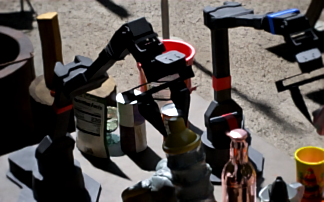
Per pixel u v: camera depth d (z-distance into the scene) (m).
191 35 5.520
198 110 2.619
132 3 6.059
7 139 4.222
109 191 2.252
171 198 1.899
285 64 5.084
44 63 3.846
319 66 1.729
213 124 2.251
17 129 4.256
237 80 4.927
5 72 4.121
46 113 3.777
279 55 5.197
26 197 2.227
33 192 2.212
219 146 2.264
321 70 4.992
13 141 4.255
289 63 5.089
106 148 2.381
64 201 2.176
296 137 4.337
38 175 2.179
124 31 1.679
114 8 5.991
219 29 2.093
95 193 2.229
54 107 2.051
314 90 4.776
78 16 5.891
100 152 2.385
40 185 2.169
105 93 3.814
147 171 2.329
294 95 1.817
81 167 2.362
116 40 1.739
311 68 1.730
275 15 1.874
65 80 1.918
